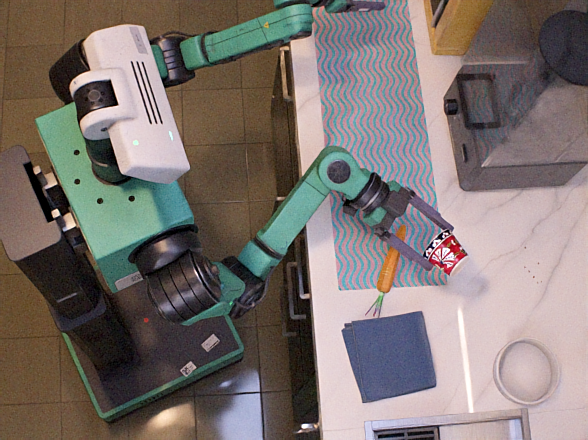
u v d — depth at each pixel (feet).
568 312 5.110
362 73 5.419
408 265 5.097
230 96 8.607
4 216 3.671
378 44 5.488
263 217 8.289
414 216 5.184
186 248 3.858
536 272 5.161
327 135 5.279
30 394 7.645
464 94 4.692
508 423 5.001
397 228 5.154
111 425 7.638
